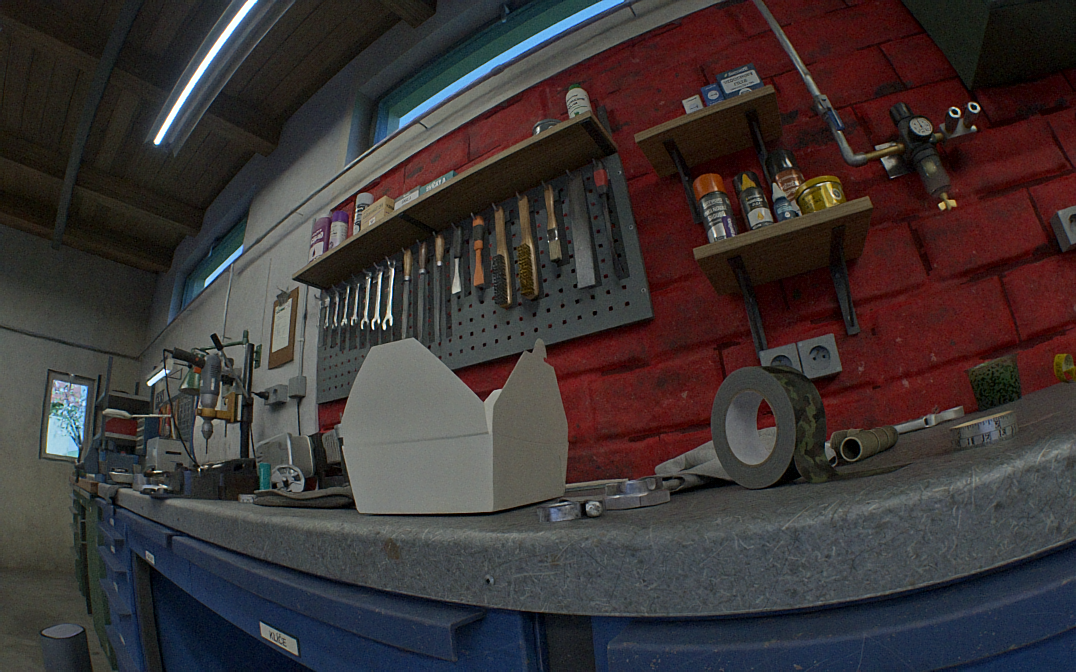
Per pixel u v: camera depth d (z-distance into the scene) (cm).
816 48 84.9
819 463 25.0
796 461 24.7
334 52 208.7
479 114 140.9
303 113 234.4
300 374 162.8
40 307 276.6
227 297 217.4
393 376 38.9
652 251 98.2
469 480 36.1
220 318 232.9
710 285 89.3
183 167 263.7
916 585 12.8
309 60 209.9
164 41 167.5
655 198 100.3
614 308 97.5
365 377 39.9
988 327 57.1
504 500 37.4
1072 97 46.5
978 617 9.7
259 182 246.7
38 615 135.1
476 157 138.7
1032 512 10.6
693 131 84.2
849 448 31.2
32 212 235.6
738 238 67.0
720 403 31.7
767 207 68.8
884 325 69.0
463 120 144.5
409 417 38.5
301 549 33.9
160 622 83.9
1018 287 54.1
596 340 101.0
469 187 116.7
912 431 51.6
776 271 76.8
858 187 75.4
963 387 58.7
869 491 15.6
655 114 106.0
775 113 78.3
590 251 99.3
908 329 66.3
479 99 142.9
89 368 314.0
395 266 137.4
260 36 147.2
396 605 26.3
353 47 208.3
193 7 155.9
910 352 65.3
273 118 244.6
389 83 199.3
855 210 57.3
